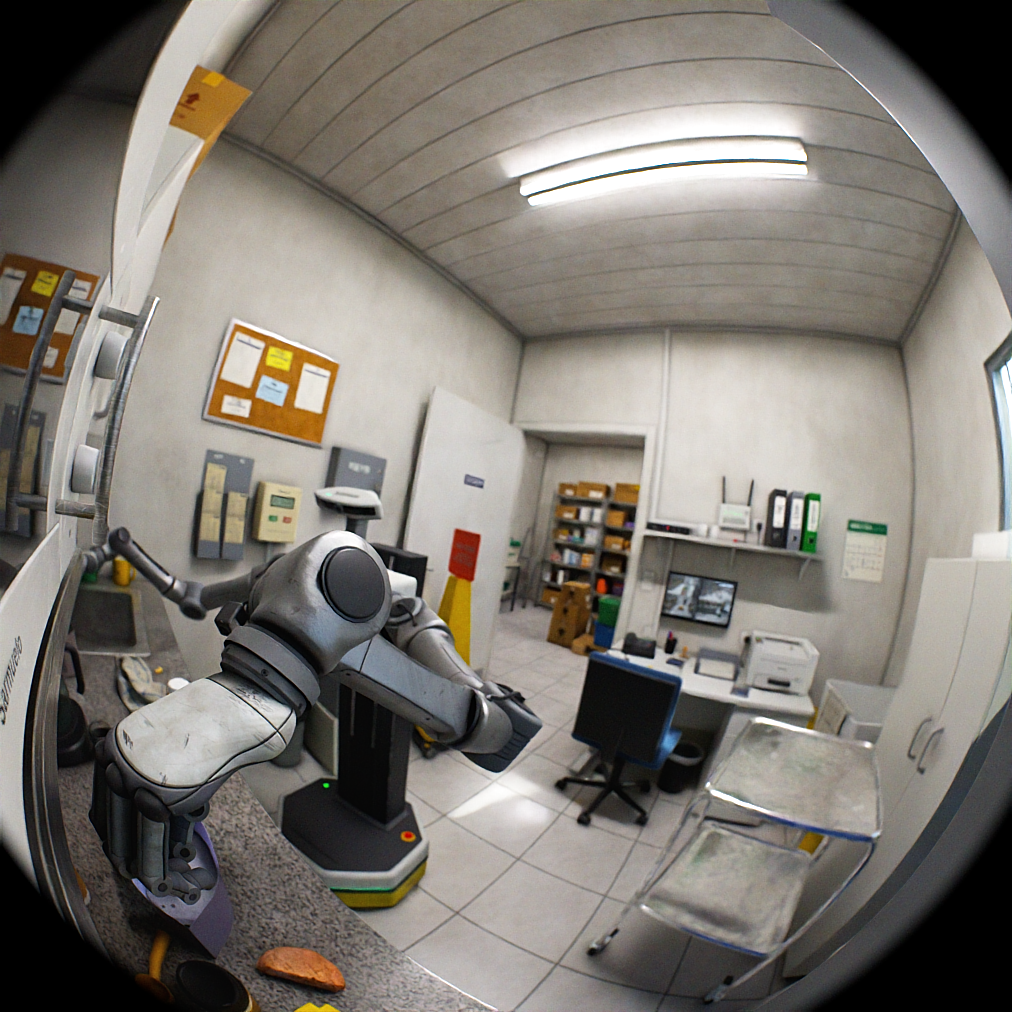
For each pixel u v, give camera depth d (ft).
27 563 0.230
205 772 0.331
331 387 5.567
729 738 4.355
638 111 2.642
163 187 1.094
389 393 6.620
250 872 0.759
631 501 18.404
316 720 4.943
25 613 0.198
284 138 3.236
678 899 1.686
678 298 6.490
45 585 0.315
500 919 2.409
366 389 6.196
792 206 3.091
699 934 1.179
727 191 3.431
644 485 7.677
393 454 6.885
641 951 1.711
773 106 1.697
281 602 0.625
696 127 2.572
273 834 1.047
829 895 1.040
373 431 6.446
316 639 0.621
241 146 3.083
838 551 5.173
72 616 2.126
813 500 4.956
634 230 4.948
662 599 7.108
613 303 7.343
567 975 1.496
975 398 1.923
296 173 4.016
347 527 2.961
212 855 0.680
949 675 1.232
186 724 0.373
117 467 3.028
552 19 1.515
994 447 1.560
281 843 1.012
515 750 1.358
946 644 1.443
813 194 2.662
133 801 0.221
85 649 1.521
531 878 3.164
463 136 3.552
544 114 3.021
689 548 6.994
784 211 3.269
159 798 0.245
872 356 4.833
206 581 4.193
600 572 18.709
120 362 0.629
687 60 1.623
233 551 4.399
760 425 6.389
